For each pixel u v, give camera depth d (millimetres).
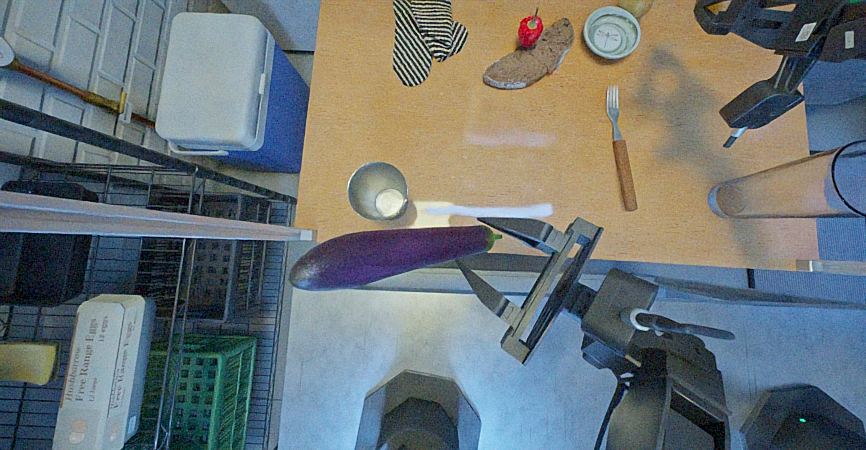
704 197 440
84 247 570
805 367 460
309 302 471
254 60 831
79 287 565
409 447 370
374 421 442
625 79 463
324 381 457
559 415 451
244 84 814
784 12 263
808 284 1116
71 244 547
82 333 499
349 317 468
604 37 462
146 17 865
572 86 461
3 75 587
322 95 459
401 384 448
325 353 462
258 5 968
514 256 1134
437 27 447
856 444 381
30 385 647
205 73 817
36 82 635
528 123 454
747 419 450
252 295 906
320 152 448
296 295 472
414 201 439
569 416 451
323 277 193
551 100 458
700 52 468
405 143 450
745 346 464
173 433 898
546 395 455
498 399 454
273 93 928
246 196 849
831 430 407
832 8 242
